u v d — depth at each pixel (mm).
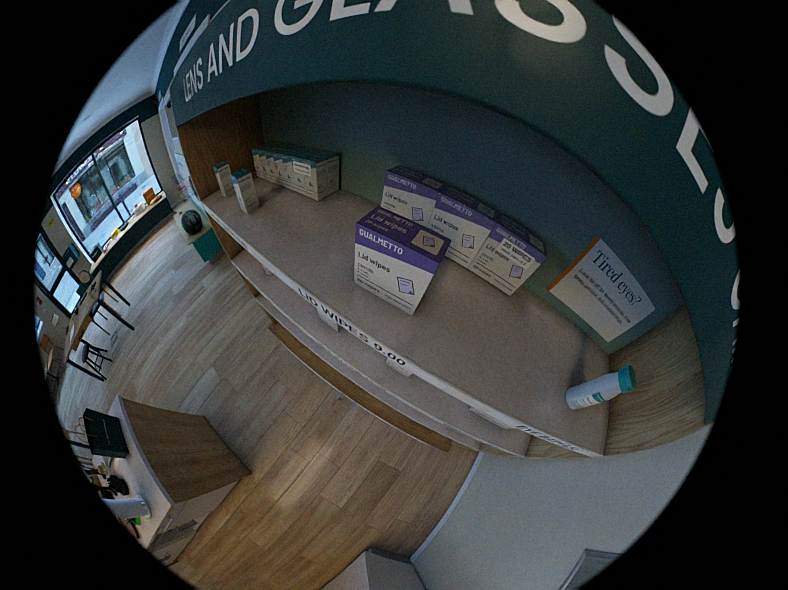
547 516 281
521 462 741
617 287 196
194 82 70
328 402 1323
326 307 255
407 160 305
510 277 289
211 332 1407
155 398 829
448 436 584
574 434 170
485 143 217
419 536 710
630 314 191
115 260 1221
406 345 239
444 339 250
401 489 984
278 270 276
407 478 1044
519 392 215
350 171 383
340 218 362
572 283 263
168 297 1449
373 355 481
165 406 844
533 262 246
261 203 368
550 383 224
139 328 1104
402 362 239
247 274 554
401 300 251
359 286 279
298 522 677
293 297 538
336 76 54
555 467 494
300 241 313
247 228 317
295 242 311
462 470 1092
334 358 706
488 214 256
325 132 334
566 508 238
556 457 243
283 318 759
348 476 1008
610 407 187
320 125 325
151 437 307
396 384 446
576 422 182
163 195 1934
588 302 257
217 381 1185
